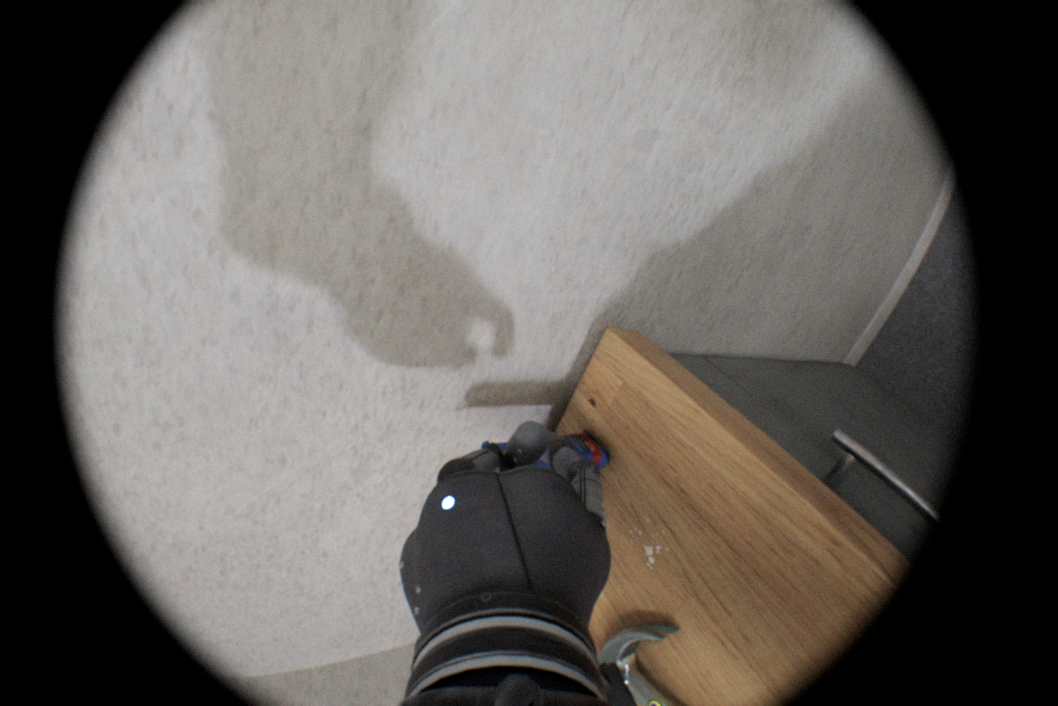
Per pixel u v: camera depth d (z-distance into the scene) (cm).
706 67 30.1
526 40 23.5
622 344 35.8
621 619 32.8
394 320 29.5
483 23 21.9
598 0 23.9
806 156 41.7
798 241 49.8
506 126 25.8
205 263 21.8
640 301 41.1
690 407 29.7
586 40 25.0
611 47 26.0
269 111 19.6
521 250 31.3
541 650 9.8
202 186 19.8
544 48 24.2
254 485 31.2
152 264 20.4
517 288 33.1
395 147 23.5
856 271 64.3
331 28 18.9
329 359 28.7
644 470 32.7
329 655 51.9
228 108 18.6
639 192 33.7
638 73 27.9
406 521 42.7
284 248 23.5
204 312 23.1
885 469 26.5
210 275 22.2
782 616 22.3
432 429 37.1
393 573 47.1
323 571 41.0
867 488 32.2
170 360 23.4
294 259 24.1
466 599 11.7
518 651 9.7
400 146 23.6
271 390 27.8
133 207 18.6
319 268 25.1
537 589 12.6
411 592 15.0
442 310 30.9
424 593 13.6
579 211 31.9
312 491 34.4
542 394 41.8
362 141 22.5
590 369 38.8
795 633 21.4
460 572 13.0
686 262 41.3
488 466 19.7
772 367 55.7
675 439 30.6
